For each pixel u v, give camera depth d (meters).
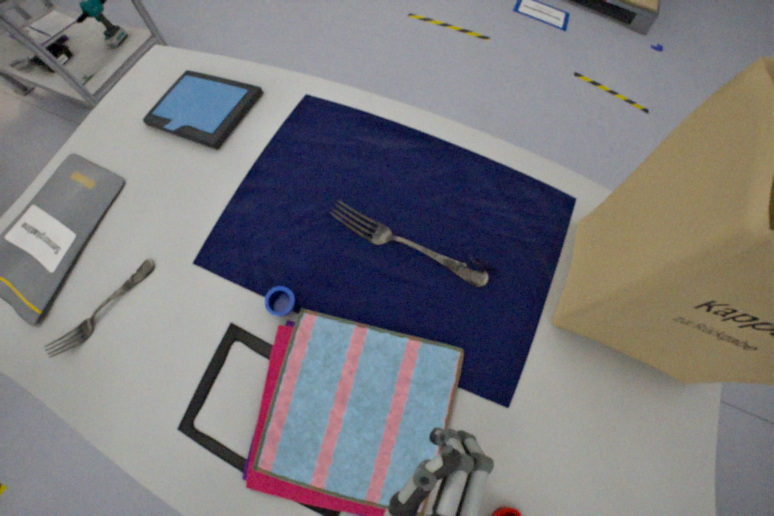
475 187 0.427
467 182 0.430
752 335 0.213
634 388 0.342
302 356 0.353
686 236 0.186
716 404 0.328
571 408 0.338
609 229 0.329
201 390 0.347
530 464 0.320
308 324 0.366
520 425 0.335
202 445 0.327
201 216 0.418
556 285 0.386
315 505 0.303
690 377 0.320
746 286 0.166
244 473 0.315
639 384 0.343
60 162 0.461
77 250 0.396
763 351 0.221
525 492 0.310
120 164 0.452
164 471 0.315
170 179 0.439
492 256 0.397
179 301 0.381
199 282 0.389
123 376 0.350
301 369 0.348
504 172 0.435
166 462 0.319
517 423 0.336
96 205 0.418
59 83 1.495
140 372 0.352
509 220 0.412
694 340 0.253
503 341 0.364
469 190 0.426
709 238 0.159
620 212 0.311
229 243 0.404
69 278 0.391
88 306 0.378
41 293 0.370
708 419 0.323
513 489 0.312
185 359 0.359
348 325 0.366
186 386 0.349
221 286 0.388
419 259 0.396
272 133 0.460
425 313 0.376
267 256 0.398
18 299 0.371
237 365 0.358
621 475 0.308
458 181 0.430
